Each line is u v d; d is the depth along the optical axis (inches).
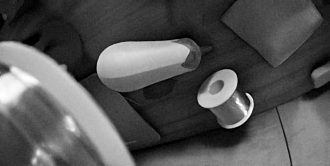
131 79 10.95
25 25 12.36
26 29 12.60
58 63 9.71
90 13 11.67
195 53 10.95
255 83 13.82
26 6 9.33
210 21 11.36
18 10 8.48
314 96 13.03
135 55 10.79
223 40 12.04
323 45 10.81
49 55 9.21
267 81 13.58
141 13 11.49
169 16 11.46
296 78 13.05
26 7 9.53
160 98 15.62
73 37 11.81
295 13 9.61
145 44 11.22
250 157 13.41
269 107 15.22
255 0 9.78
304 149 10.72
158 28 12.02
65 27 11.58
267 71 13.04
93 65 14.26
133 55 10.79
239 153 14.28
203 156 16.07
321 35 10.37
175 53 10.83
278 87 13.81
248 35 11.27
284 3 9.53
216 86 13.13
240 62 12.87
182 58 10.89
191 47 10.91
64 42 10.78
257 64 12.79
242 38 11.58
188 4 10.86
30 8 10.75
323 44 10.76
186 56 10.90
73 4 11.29
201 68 13.52
